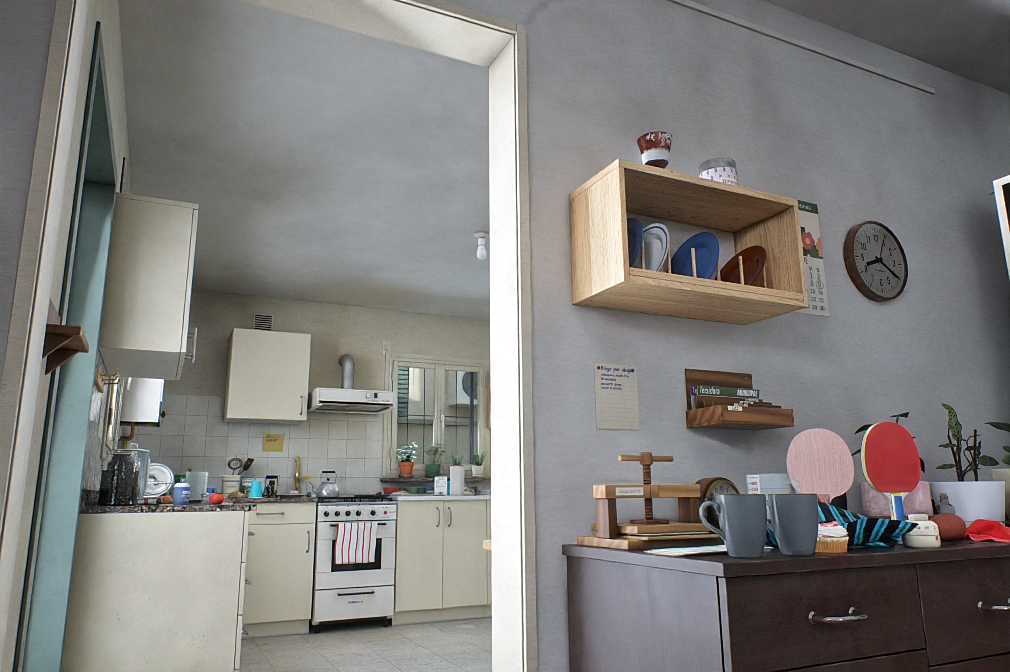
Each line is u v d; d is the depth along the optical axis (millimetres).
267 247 4545
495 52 1901
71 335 1448
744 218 1925
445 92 2814
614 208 1610
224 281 5254
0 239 1251
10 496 1193
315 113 2959
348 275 5140
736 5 2242
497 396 1734
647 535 1448
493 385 1760
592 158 1866
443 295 5679
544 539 1590
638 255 1784
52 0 1366
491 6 1821
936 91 2640
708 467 1830
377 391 5442
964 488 1764
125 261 2755
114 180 2623
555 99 1852
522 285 1682
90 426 2663
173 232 2853
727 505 1213
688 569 1187
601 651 1412
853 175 2327
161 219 2843
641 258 1649
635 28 2029
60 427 2435
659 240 1724
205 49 2529
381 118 3003
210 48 2523
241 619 2659
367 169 3471
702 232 1814
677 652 1212
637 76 1995
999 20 2414
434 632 4818
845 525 1321
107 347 2671
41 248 1275
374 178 3571
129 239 2777
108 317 2691
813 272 2147
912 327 2304
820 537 1292
